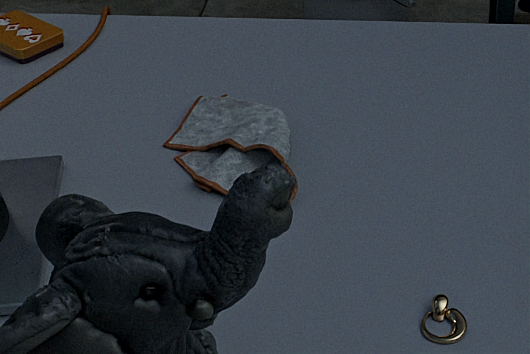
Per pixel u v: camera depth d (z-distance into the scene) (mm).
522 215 1036
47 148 1102
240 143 1072
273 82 1234
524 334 895
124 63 1259
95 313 641
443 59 1298
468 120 1180
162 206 1025
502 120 1183
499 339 889
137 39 1310
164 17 1363
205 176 1045
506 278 955
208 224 1005
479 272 961
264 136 1077
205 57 1279
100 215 694
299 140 1133
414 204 1044
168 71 1247
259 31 1341
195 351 761
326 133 1147
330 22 1370
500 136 1155
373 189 1063
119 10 2951
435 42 1334
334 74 1256
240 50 1297
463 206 1045
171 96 1199
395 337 886
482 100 1218
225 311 904
